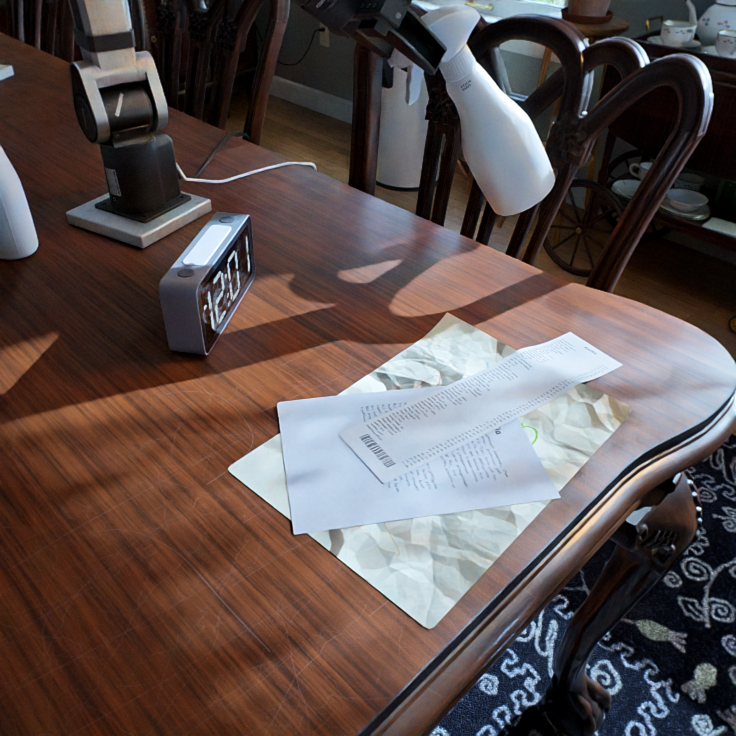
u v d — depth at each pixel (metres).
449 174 1.019
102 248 0.841
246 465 0.555
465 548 0.495
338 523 0.509
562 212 2.311
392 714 0.415
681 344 0.708
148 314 0.727
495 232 2.633
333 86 3.595
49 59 1.534
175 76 1.443
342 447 0.573
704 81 0.756
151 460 0.558
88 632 0.436
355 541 0.498
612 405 0.621
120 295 0.756
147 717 0.395
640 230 0.826
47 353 0.668
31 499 0.522
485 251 0.860
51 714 0.395
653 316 0.750
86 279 0.781
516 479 0.550
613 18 2.240
